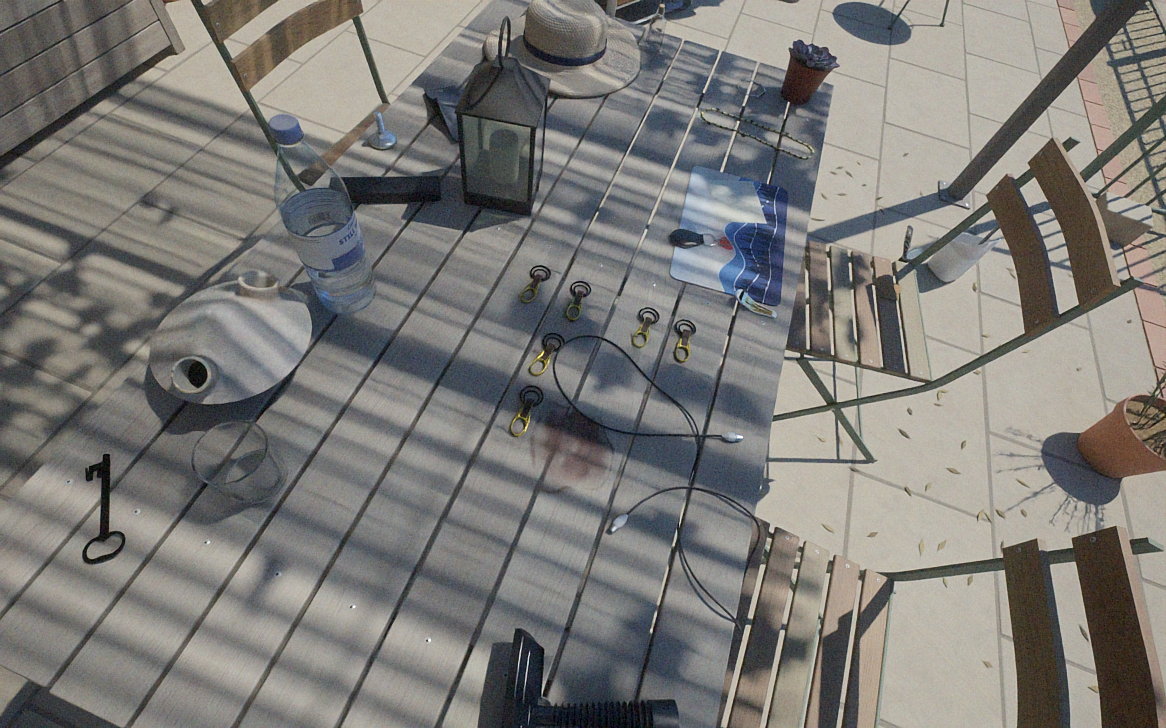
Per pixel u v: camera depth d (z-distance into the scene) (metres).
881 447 1.683
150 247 1.778
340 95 2.279
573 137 1.148
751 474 0.793
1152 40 3.399
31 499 0.673
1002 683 1.369
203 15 1.072
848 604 0.990
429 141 1.093
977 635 1.420
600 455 0.783
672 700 0.608
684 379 0.865
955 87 2.848
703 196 1.091
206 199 1.908
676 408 0.837
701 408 0.841
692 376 0.870
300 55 2.390
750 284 0.981
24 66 1.824
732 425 0.832
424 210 0.994
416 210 0.999
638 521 0.740
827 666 0.933
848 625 0.971
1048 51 3.172
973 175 2.249
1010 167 2.525
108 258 1.738
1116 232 2.289
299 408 0.771
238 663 0.608
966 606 1.456
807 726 0.884
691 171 1.132
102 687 0.584
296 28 1.269
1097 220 1.016
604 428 0.805
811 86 1.251
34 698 1.149
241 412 0.759
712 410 0.843
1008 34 3.227
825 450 1.656
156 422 0.739
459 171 1.057
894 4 3.275
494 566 0.690
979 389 1.840
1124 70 3.151
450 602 0.663
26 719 1.130
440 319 0.875
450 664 0.630
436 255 0.943
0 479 1.364
